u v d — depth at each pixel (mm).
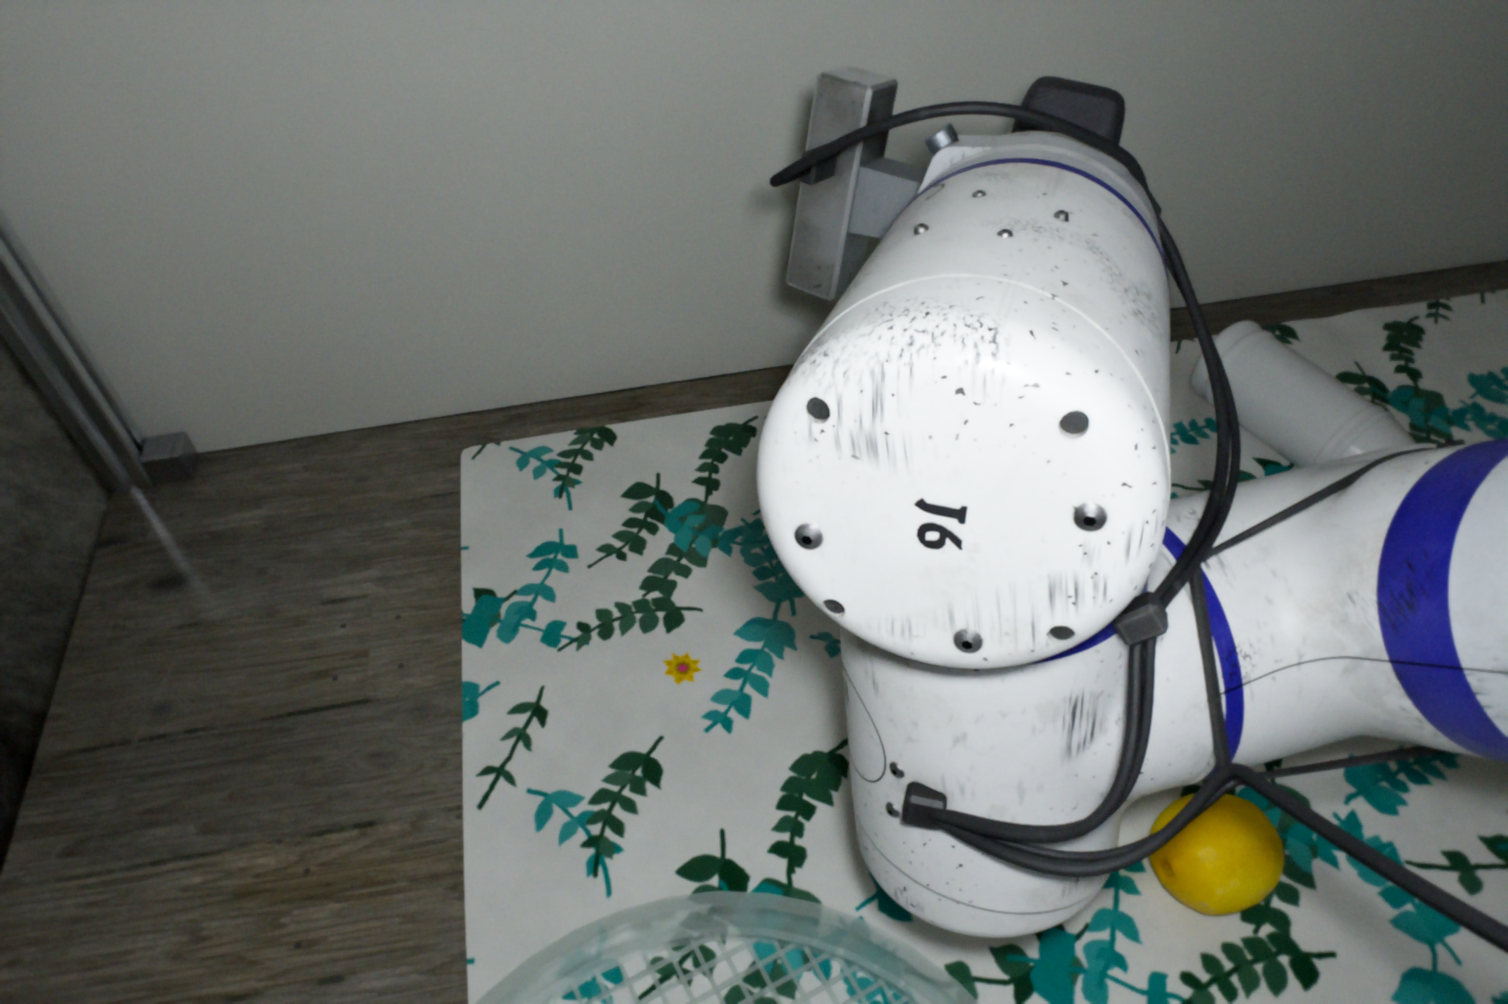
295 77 614
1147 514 229
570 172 694
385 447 804
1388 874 250
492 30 617
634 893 565
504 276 742
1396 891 554
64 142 615
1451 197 860
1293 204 834
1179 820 318
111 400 740
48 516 1012
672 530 739
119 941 555
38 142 612
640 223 732
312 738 635
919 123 717
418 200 687
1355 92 766
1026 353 220
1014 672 302
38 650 1148
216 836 594
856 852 578
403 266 721
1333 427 710
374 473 785
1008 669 301
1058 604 245
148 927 559
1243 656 332
